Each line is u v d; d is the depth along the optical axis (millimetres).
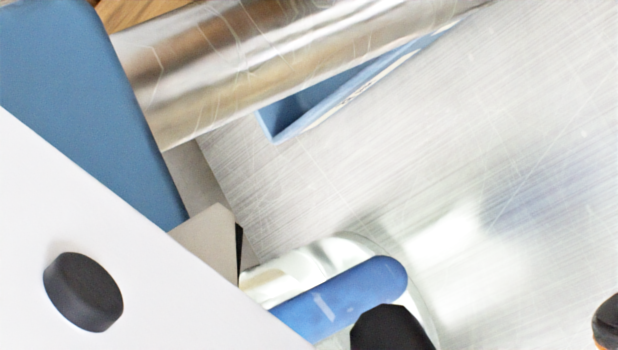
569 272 751
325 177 881
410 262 848
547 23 700
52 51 344
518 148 746
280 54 377
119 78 349
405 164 819
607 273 731
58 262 117
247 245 2579
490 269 797
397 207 839
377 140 830
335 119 853
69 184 129
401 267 806
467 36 745
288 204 921
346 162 860
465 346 838
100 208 130
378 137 829
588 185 719
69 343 114
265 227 950
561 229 744
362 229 872
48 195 125
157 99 360
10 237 118
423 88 784
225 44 370
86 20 349
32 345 111
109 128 344
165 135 365
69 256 118
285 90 384
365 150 842
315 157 881
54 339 113
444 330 847
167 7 889
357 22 389
